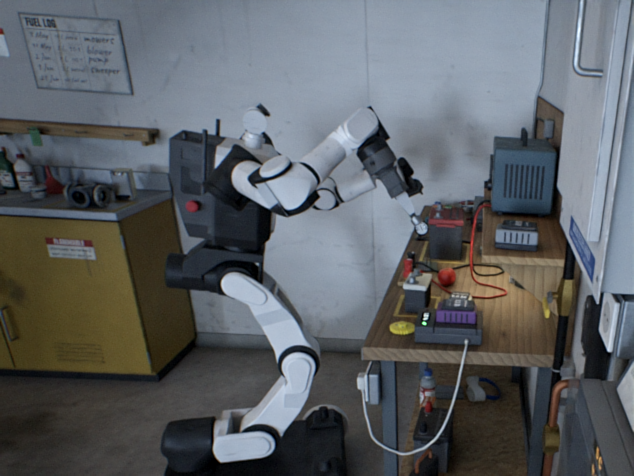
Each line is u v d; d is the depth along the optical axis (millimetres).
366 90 2824
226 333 3341
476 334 1578
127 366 2863
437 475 1995
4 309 2713
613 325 890
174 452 2056
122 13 2648
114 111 2822
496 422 2459
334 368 3242
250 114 1693
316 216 3076
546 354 1572
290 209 1440
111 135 2767
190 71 2760
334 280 3232
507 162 1745
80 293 2694
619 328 883
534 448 1735
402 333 1622
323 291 3258
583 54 874
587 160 800
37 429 2567
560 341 1459
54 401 2769
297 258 3171
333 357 3357
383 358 1553
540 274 1490
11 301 2698
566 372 1487
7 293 2681
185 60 2739
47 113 2814
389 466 1743
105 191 2593
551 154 1739
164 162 2931
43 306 2714
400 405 2946
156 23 2670
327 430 2387
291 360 2013
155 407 2782
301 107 2845
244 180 1455
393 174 1549
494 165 1750
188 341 3233
